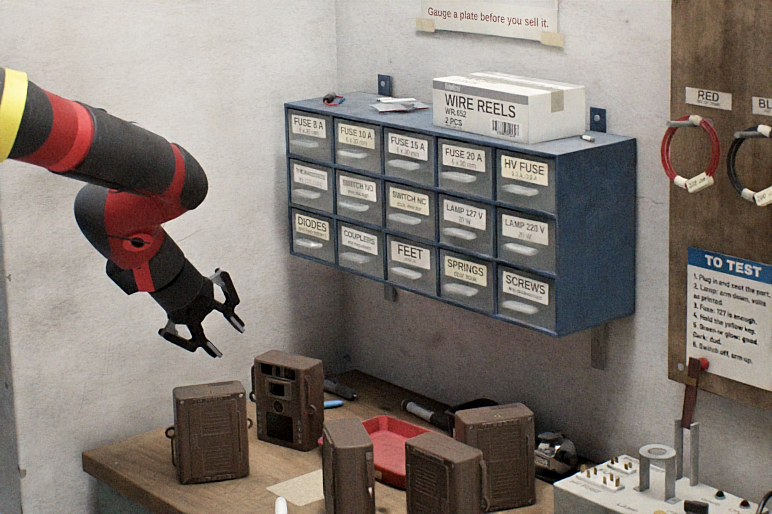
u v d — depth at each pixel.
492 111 2.189
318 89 2.664
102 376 2.459
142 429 2.521
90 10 2.361
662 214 2.157
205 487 2.269
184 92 2.489
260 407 2.426
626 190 2.168
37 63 2.315
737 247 2.033
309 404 2.371
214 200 2.554
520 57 2.331
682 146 2.081
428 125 2.303
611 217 2.155
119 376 2.479
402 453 2.363
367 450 2.063
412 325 2.622
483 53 2.392
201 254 2.551
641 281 2.205
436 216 2.279
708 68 2.029
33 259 2.353
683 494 2.068
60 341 2.402
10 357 2.356
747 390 2.054
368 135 2.379
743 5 1.971
